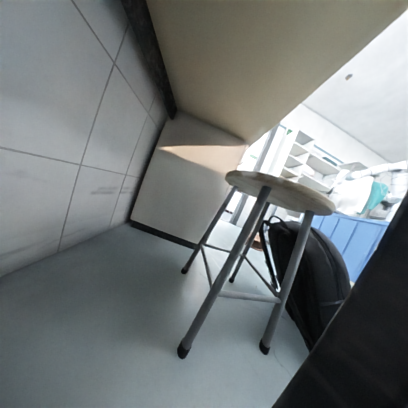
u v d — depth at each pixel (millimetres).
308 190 192
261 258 996
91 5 192
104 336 208
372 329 56
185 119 581
